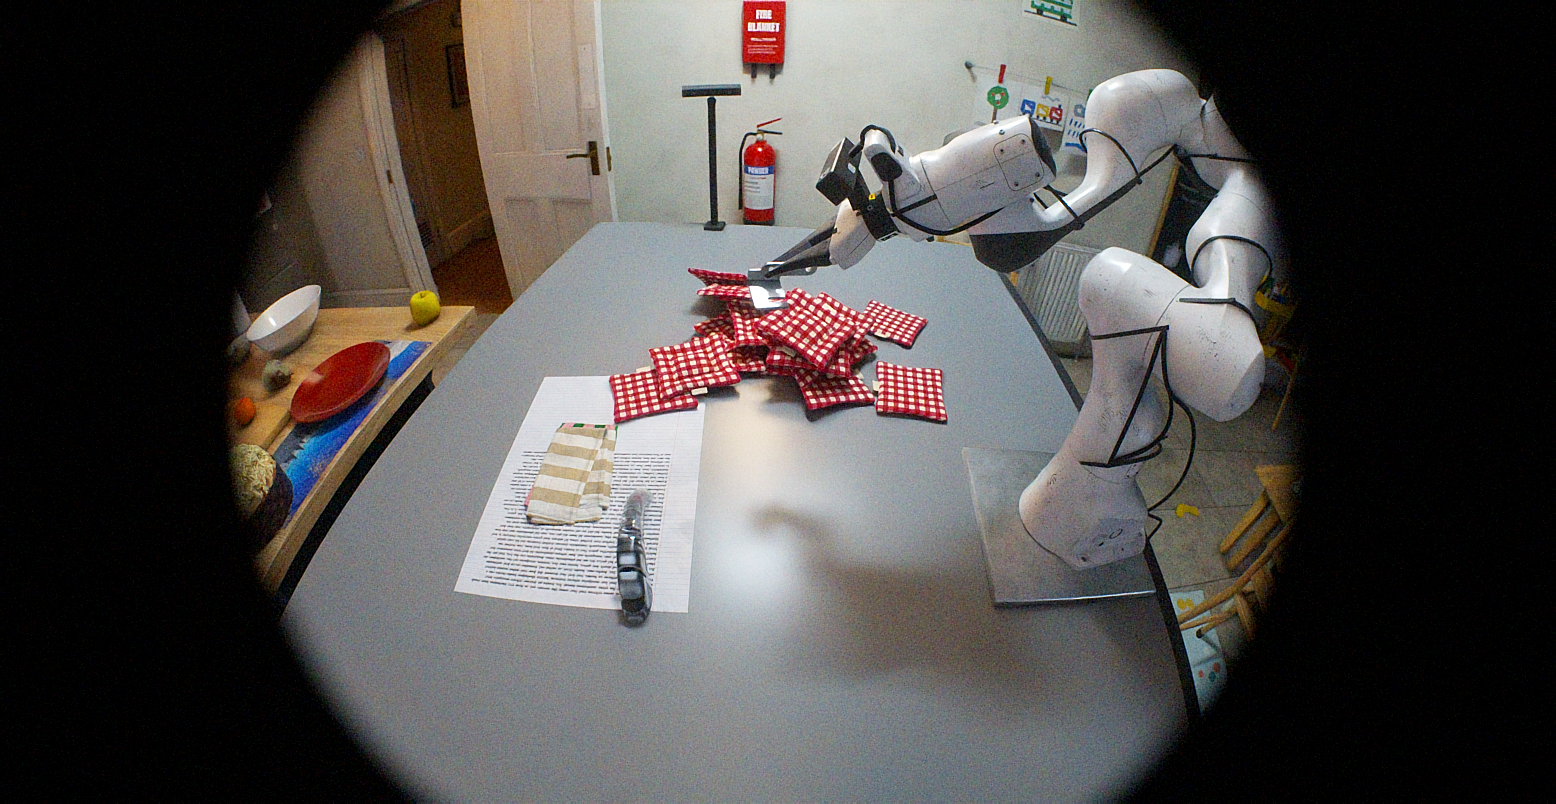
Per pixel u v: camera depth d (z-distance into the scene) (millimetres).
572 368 900
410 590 512
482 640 478
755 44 1720
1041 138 383
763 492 683
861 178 491
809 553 606
